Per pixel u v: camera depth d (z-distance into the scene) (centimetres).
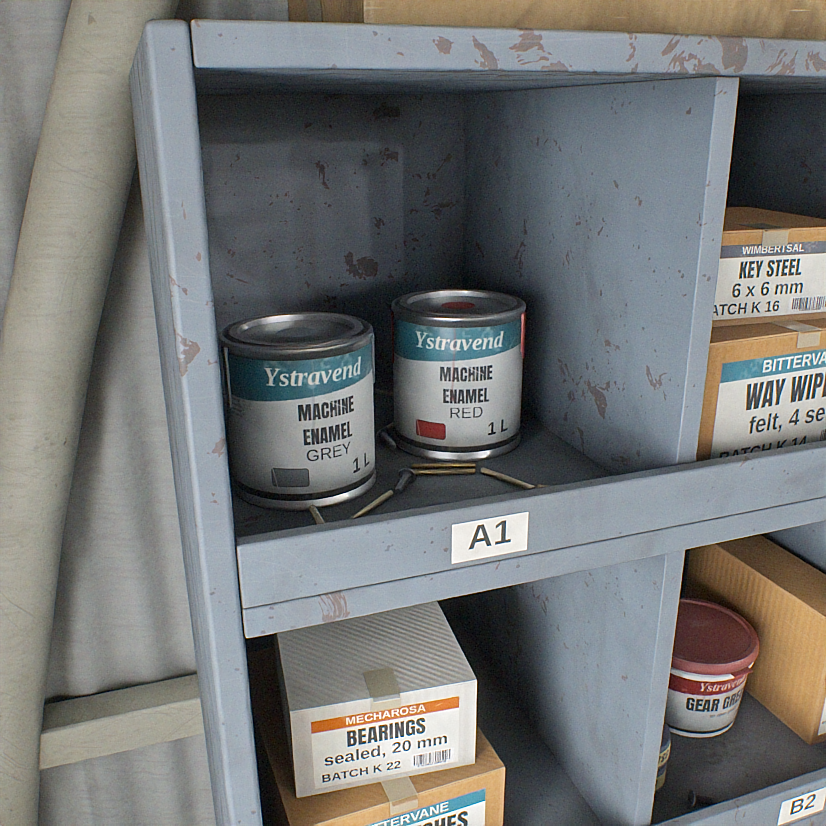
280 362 53.0
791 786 68.5
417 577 48.5
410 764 61.9
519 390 66.0
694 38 43.3
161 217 38.9
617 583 63.1
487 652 91.3
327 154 76.9
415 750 61.6
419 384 63.4
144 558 98.1
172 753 108.2
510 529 49.5
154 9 72.4
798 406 60.9
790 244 59.5
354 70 39.6
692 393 52.7
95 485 94.6
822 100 76.5
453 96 79.1
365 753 60.5
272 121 74.3
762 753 77.6
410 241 82.3
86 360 81.4
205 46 35.7
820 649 75.8
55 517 84.9
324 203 78.3
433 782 61.8
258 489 56.9
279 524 54.9
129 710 98.1
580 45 41.4
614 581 63.5
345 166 77.8
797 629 78.2
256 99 73.3
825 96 76.1
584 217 61.4
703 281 50.2
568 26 45.8
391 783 61.7
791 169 81.2
